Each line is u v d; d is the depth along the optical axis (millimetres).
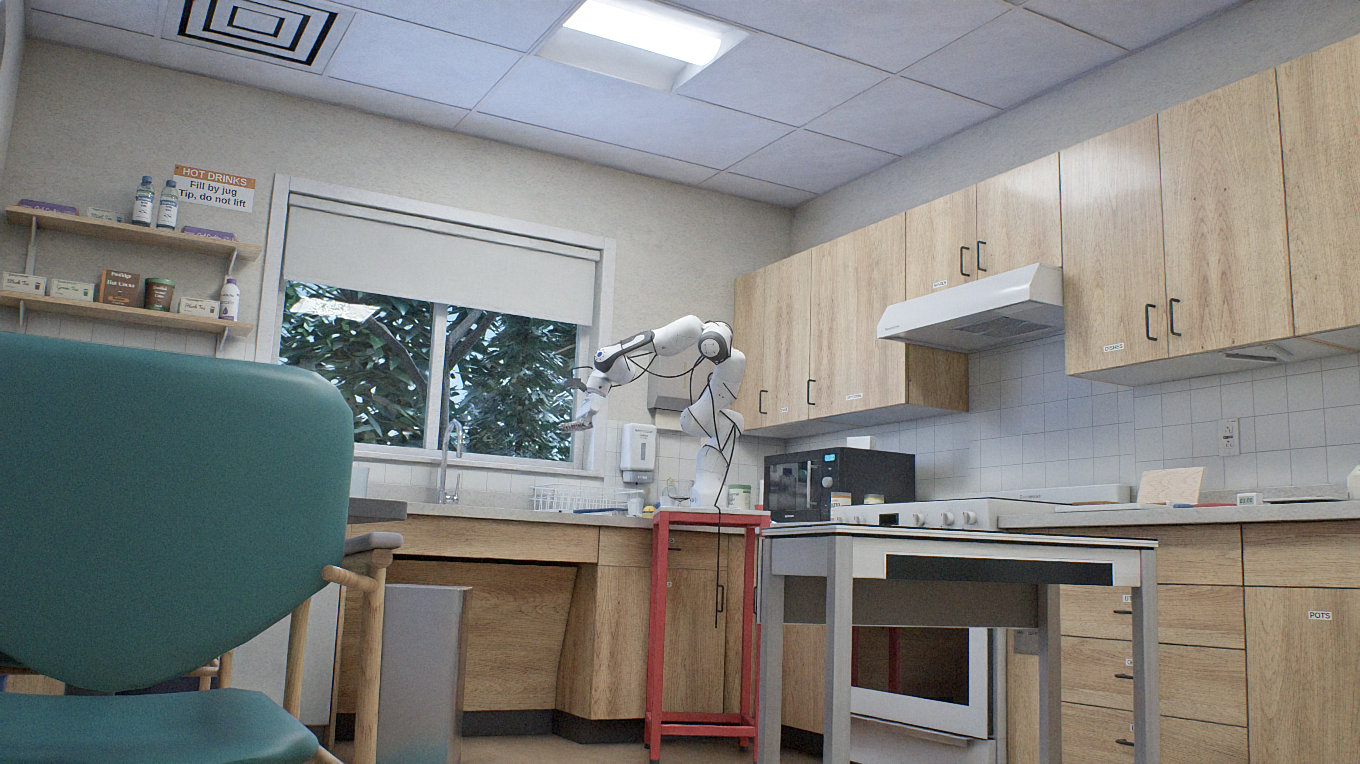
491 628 4197
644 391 5038
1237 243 2991
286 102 4406
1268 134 2941
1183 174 3170
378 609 1242
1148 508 2891
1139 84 3752
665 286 5166
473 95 4375
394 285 4564
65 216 3766
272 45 4134
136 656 1090
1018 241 3725
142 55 4101
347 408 1222
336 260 4458
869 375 4352
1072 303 3486
